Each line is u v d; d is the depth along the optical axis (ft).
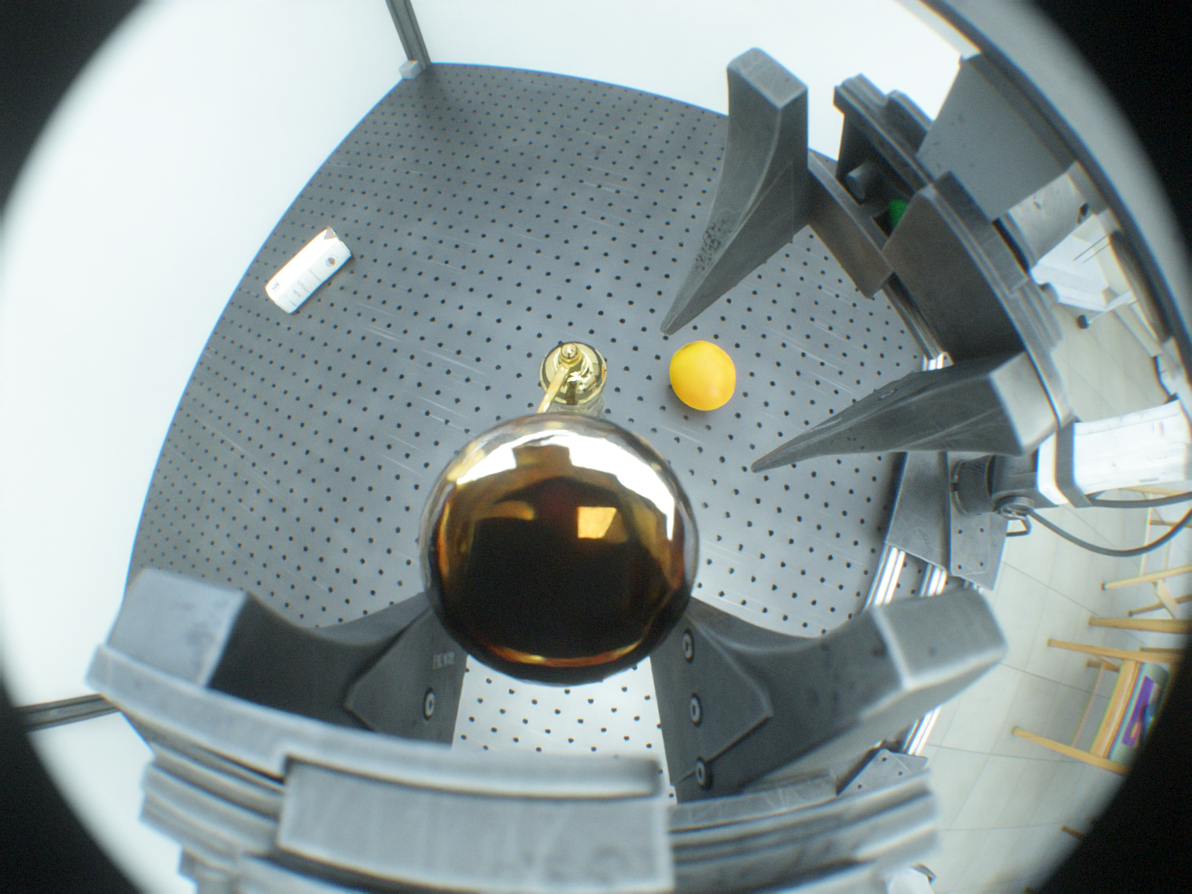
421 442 1.555
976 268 0.219
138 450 1.451
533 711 1.363
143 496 1.536
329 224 1.784
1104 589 3.314
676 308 0.559
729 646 0.250
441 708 0.329
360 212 1.785
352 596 1.453
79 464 1.109
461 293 1.666
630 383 1.572
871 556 1.421
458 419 1.566
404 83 2.002
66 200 0.671
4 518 0.707
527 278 1.668
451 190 1.780
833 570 1.420
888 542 1.345
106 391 1.186
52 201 0.612
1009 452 0.235
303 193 1.847
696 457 1.514
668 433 1.533
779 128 0.283
